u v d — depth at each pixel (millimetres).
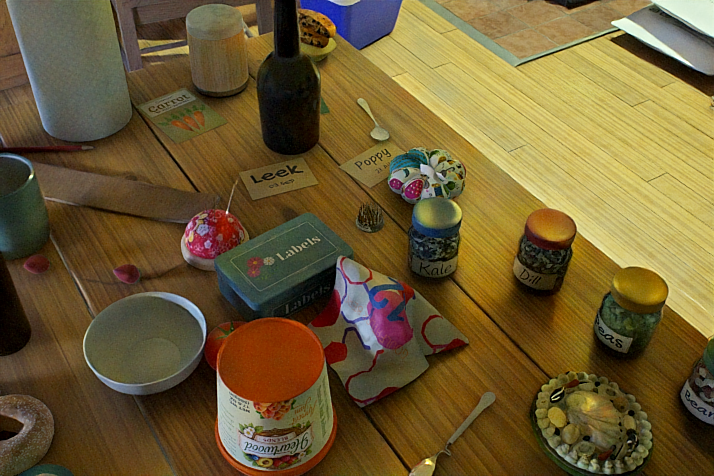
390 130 1131
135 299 829
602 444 741
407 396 798
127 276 883
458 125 2424
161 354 821
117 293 890
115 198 1002
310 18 1233
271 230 898
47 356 824
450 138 1120
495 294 903
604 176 2260
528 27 2861
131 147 1086
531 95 2556
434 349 833
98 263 923
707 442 768
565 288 913
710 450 762
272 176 1044
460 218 868
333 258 868
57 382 800
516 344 854
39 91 1051
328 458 745
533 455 753
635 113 2497
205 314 871
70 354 826
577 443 746
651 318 810
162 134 1110
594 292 909
